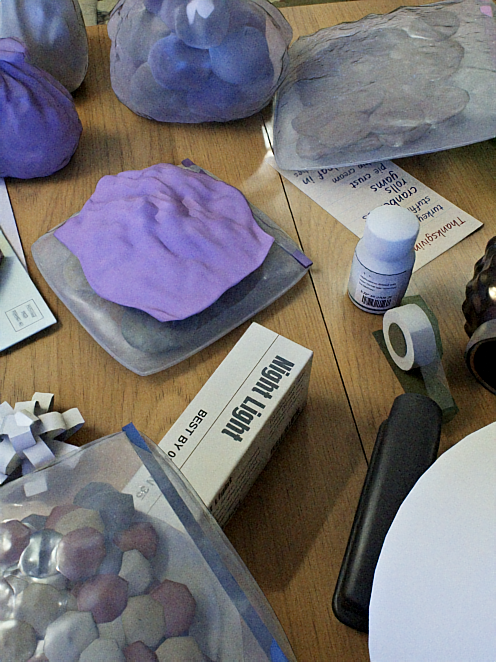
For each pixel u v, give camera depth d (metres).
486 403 0.475
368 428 0.463
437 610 0.159
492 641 0.142
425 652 0.160
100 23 2.234
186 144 0.655
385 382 0.486
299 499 0.432
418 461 0.384
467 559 0.157
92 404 0.476
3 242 0.566
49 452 0.421
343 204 0.600
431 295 0.536
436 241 0.571
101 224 0.521
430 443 0.391
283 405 0.408
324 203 0.601
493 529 0.156
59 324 0.520
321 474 0.442
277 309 0.528
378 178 0.622
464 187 0.614
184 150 0.649
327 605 0.392
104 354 0.503
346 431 0.462
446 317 0.522
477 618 0.147
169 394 0.481
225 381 0.403
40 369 0.495
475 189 0.612
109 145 0.655
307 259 0.539
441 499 0.180
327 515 0.425
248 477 0.413
